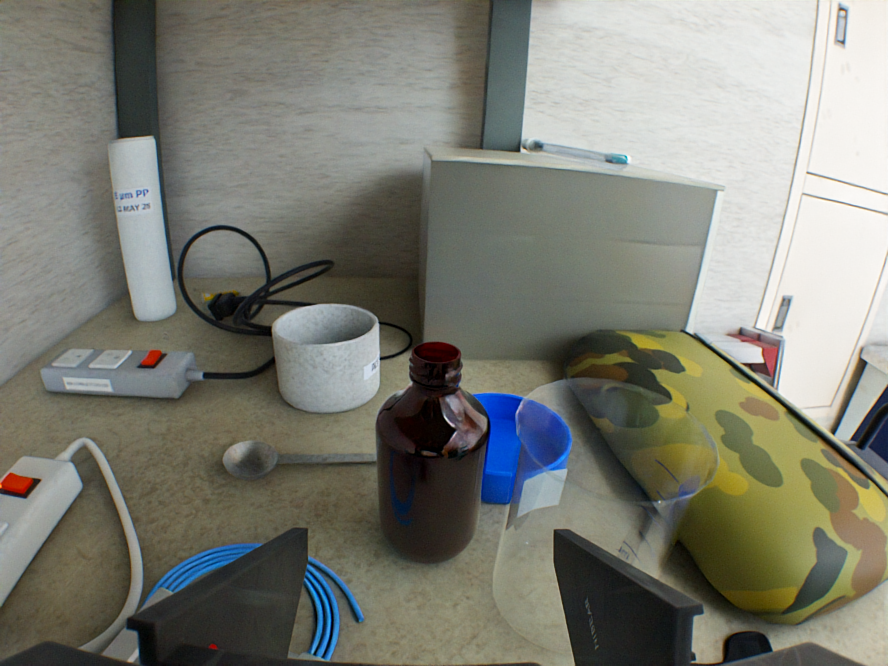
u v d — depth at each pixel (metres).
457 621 0.234
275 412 0.409
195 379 0.423
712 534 0.246
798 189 0.787
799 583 0.203
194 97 0.654
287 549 0.105
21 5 0.348
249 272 0.795
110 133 0.590
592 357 0.432
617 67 0.685
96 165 0.567
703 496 0.260
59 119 0.468
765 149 0.755
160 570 0.241
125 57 0.555
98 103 0.545
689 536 0.261
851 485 0.248
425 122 0.710
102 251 0.608
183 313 0.605
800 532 0.220
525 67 0.622
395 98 0.690
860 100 0.706
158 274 0.559
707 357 0.418
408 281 0.770
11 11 0.336
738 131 0.738
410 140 0.721
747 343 0.843
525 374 0.500
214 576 0.071
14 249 0.421
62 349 0.485
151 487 0.304
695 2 0.634
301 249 0.786
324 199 0.752
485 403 0.404
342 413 0.415
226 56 0.632
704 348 0.441
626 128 0.731
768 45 0.666
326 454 0.350
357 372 0.407
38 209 0.456
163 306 0.578
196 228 0.751
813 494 0.243
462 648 0.218
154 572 0.239
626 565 0.083
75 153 0.514
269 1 0.601
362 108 0.692
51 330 0.498
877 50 0.657
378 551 0.277
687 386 0.365
